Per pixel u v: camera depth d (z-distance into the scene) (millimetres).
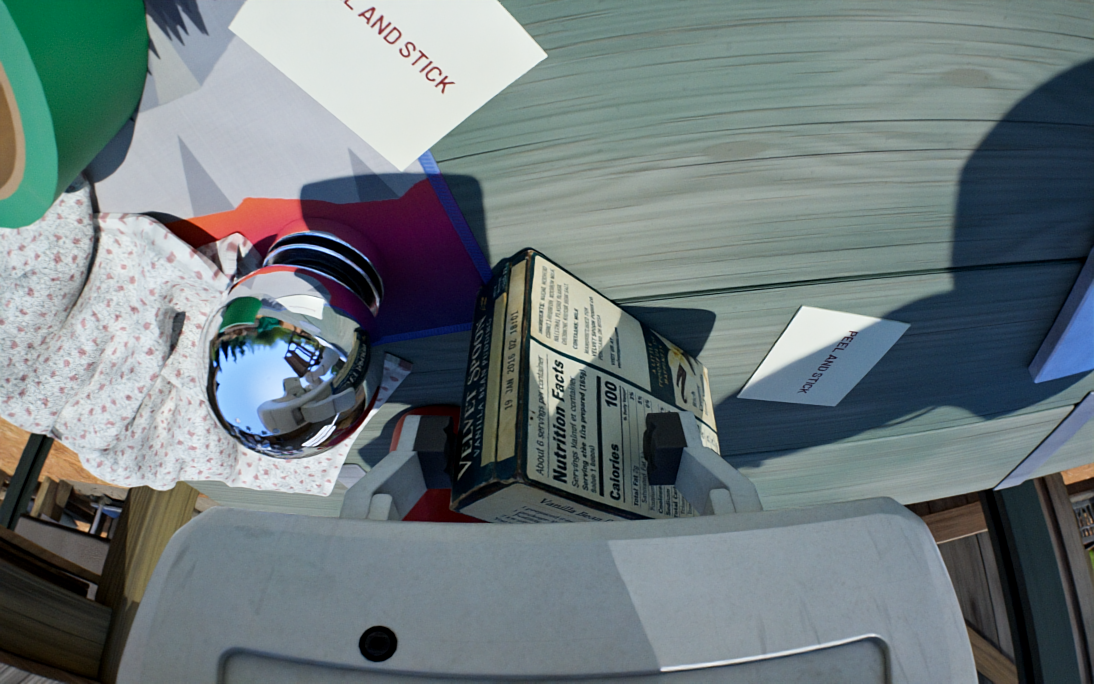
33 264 160
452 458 167
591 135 154
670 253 191
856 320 213
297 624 95
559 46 131
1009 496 601
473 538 117
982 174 149
